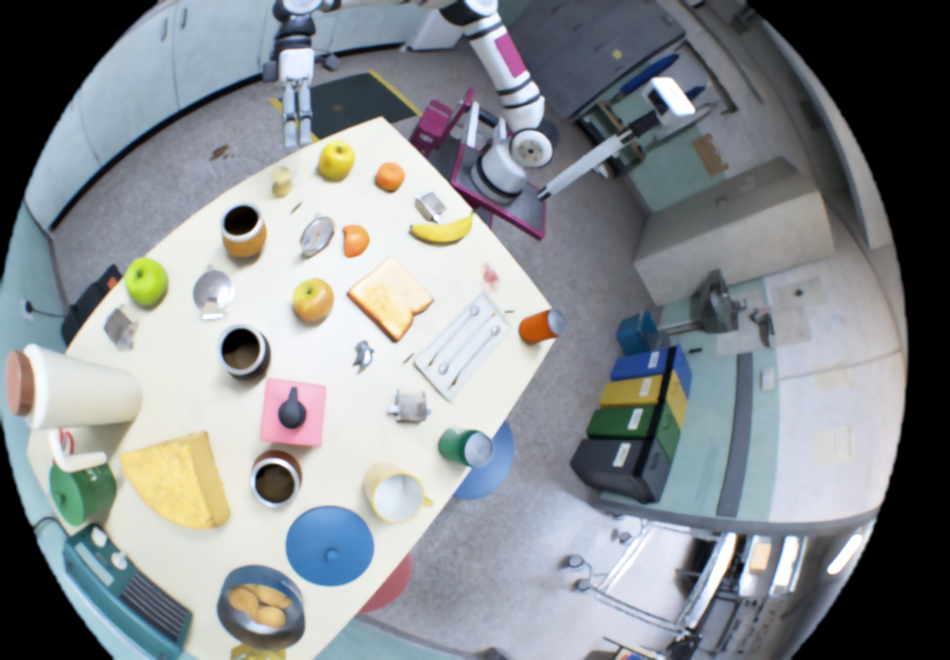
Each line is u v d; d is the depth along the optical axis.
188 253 0.372
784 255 1.384
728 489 1.033
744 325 1.612
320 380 0.463
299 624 0.335
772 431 1.004
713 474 1.183
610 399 1.855
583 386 1.875
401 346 0.541
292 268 0.464
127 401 0.261
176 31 0.312
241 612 0.306
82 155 0.357
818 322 0.984
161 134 0.803
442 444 0.522
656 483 1.298
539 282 1.819
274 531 0.380
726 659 2.168
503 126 1.125
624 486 1.436
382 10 1.072
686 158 2.275
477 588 1.288
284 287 0.454
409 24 1.342
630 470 1.324
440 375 0.565
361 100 1.404
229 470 0.366
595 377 1.955
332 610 0.388
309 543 0.390
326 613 0.382
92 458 0.165
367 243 0.524
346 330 0.496
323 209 0.503
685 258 2.147
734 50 0.893
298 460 0.424
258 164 1.089
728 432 1.267
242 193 0.428
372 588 0.432
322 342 0.474
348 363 0.490
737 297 1.826
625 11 1.204
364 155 0.561
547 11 1.610
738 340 1.593
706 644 3.051
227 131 1.007
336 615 0.389
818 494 0.542
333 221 0.450
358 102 1.392
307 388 0.339
